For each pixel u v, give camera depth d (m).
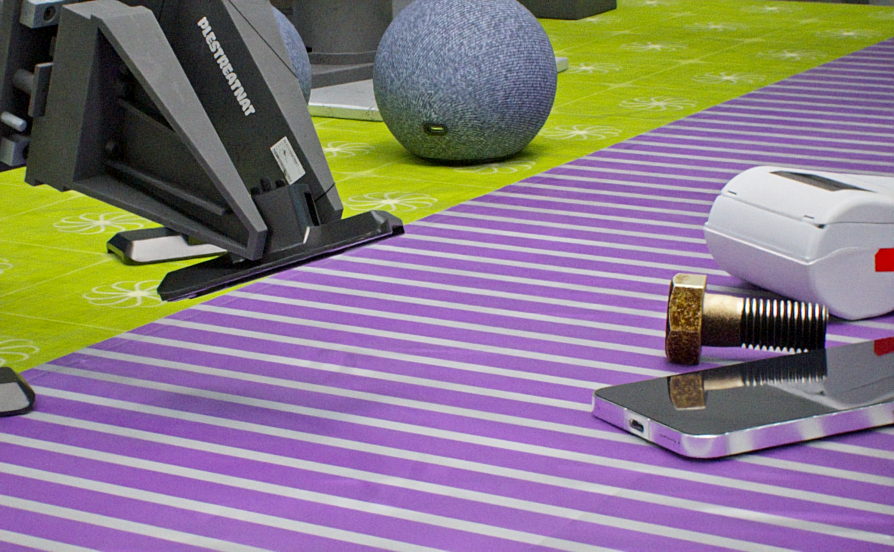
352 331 0.945
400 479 0.768
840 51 1.603
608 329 0.937
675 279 0.885
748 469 0.768
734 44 1.647
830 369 0.845
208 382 0.881
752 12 1.798
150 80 0.813
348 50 1.494
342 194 1.202
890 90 1.445
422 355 0.908
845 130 1.325
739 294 0.983
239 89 0.861
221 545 0.714
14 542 0.722
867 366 0.847
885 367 0.845
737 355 0.896
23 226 1.151
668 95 1.457
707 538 0.708
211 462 0.790
